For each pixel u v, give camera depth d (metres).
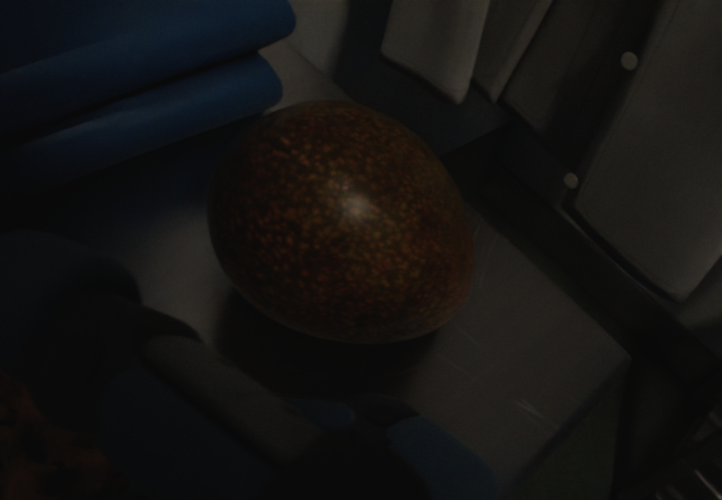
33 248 0.063
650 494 1.017
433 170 0.175
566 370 0.221
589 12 0.476
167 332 0.061
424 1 0.552
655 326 1.316
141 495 0.059
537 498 1.073
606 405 1.236
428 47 0.568
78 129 0.209
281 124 0.161
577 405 0.212
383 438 0.078
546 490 1.087
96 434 0.054
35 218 0.212
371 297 0.163
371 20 0.784
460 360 0.214
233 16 0.226
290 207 0.154
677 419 1.250
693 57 0.392
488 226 0.261
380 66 0.875
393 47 0.598
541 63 0.547
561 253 1.443
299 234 0.155
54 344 0.057
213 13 0.221
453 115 1.159
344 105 0.171
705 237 0.419
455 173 1.374
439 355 0.214
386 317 0.170
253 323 0.206
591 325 0.238
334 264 0.156
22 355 0.057
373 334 0.177
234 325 0.204
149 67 0.209
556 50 0.525
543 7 0.515
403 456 0.076
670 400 1.279
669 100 0.416
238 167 0.164
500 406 0.206
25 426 0.154
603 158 0.481
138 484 0.052
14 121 0.183
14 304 0.058
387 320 0.170
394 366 0.207
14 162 0.196
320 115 0.163
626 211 0.469
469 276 0.193
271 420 0.050
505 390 0.210
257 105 0.258
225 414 0.050
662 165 0.429
